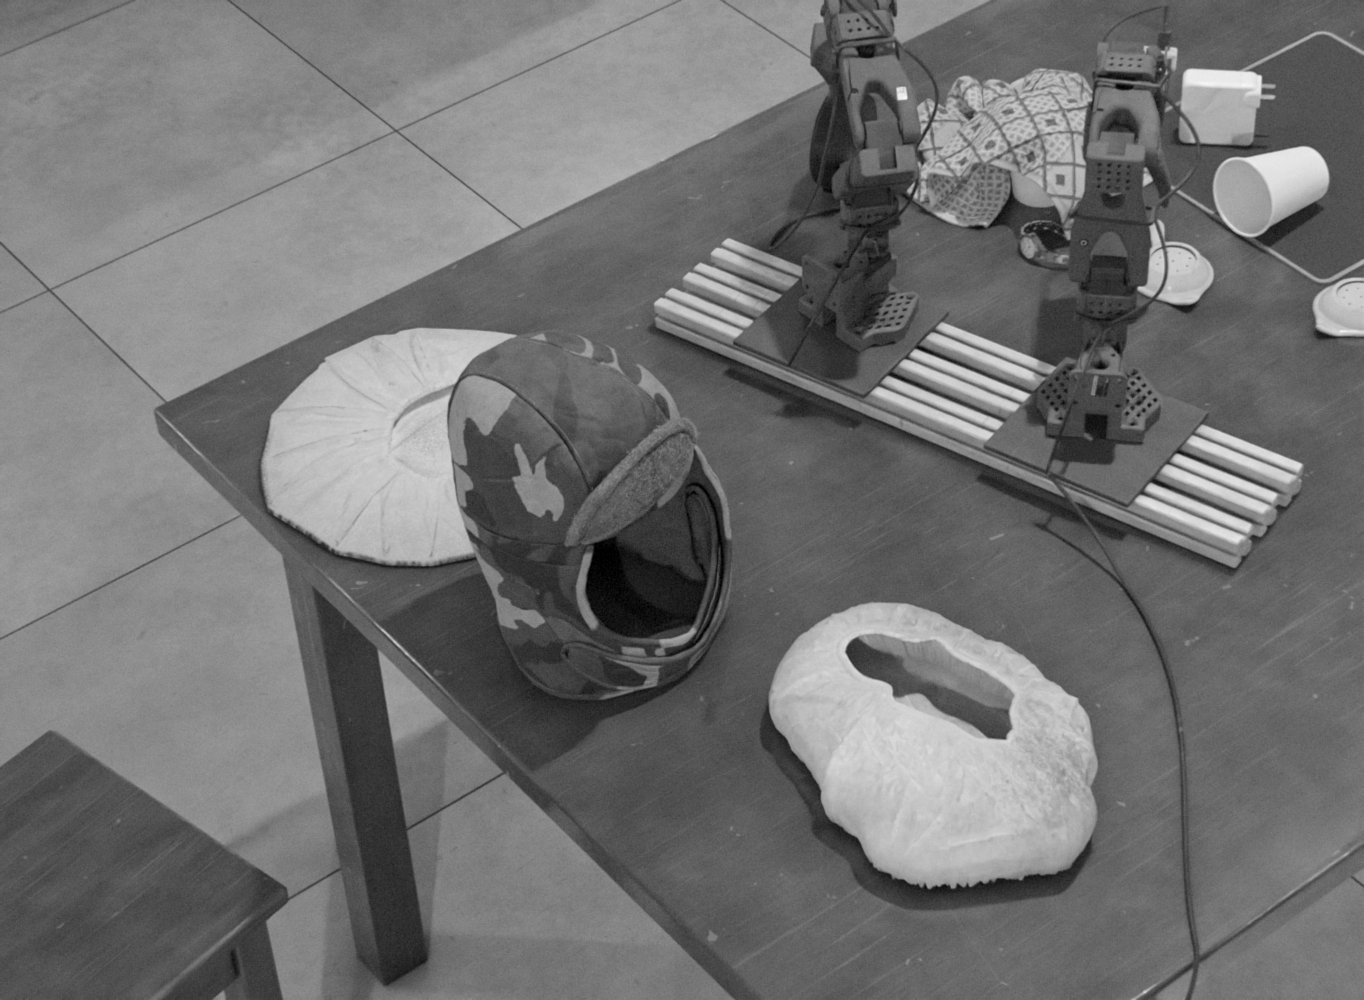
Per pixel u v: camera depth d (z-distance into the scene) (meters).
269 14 4.779
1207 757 2.386
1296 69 3.104
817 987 2.232
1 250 4.335
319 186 4.415
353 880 3.185
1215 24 3.180
